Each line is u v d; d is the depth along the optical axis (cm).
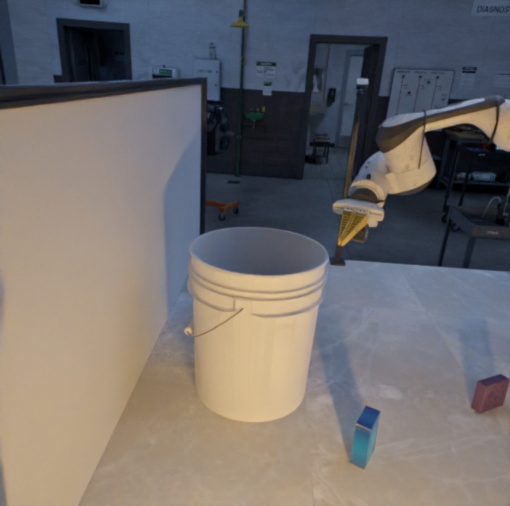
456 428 105.9
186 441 97.3
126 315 100.9
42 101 55.6
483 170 742.8
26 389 61.0
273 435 100.1
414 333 143.4
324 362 126.1
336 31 693.3
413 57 696.2
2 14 89.0
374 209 105.2
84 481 84.8
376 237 512.3
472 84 701.9
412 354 132.5
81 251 74.5
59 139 64.7
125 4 708.0
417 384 119.8
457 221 292.4
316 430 102.3
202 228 194.8
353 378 120.3
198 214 188.6
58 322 68.4
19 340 58.2
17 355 58.1
